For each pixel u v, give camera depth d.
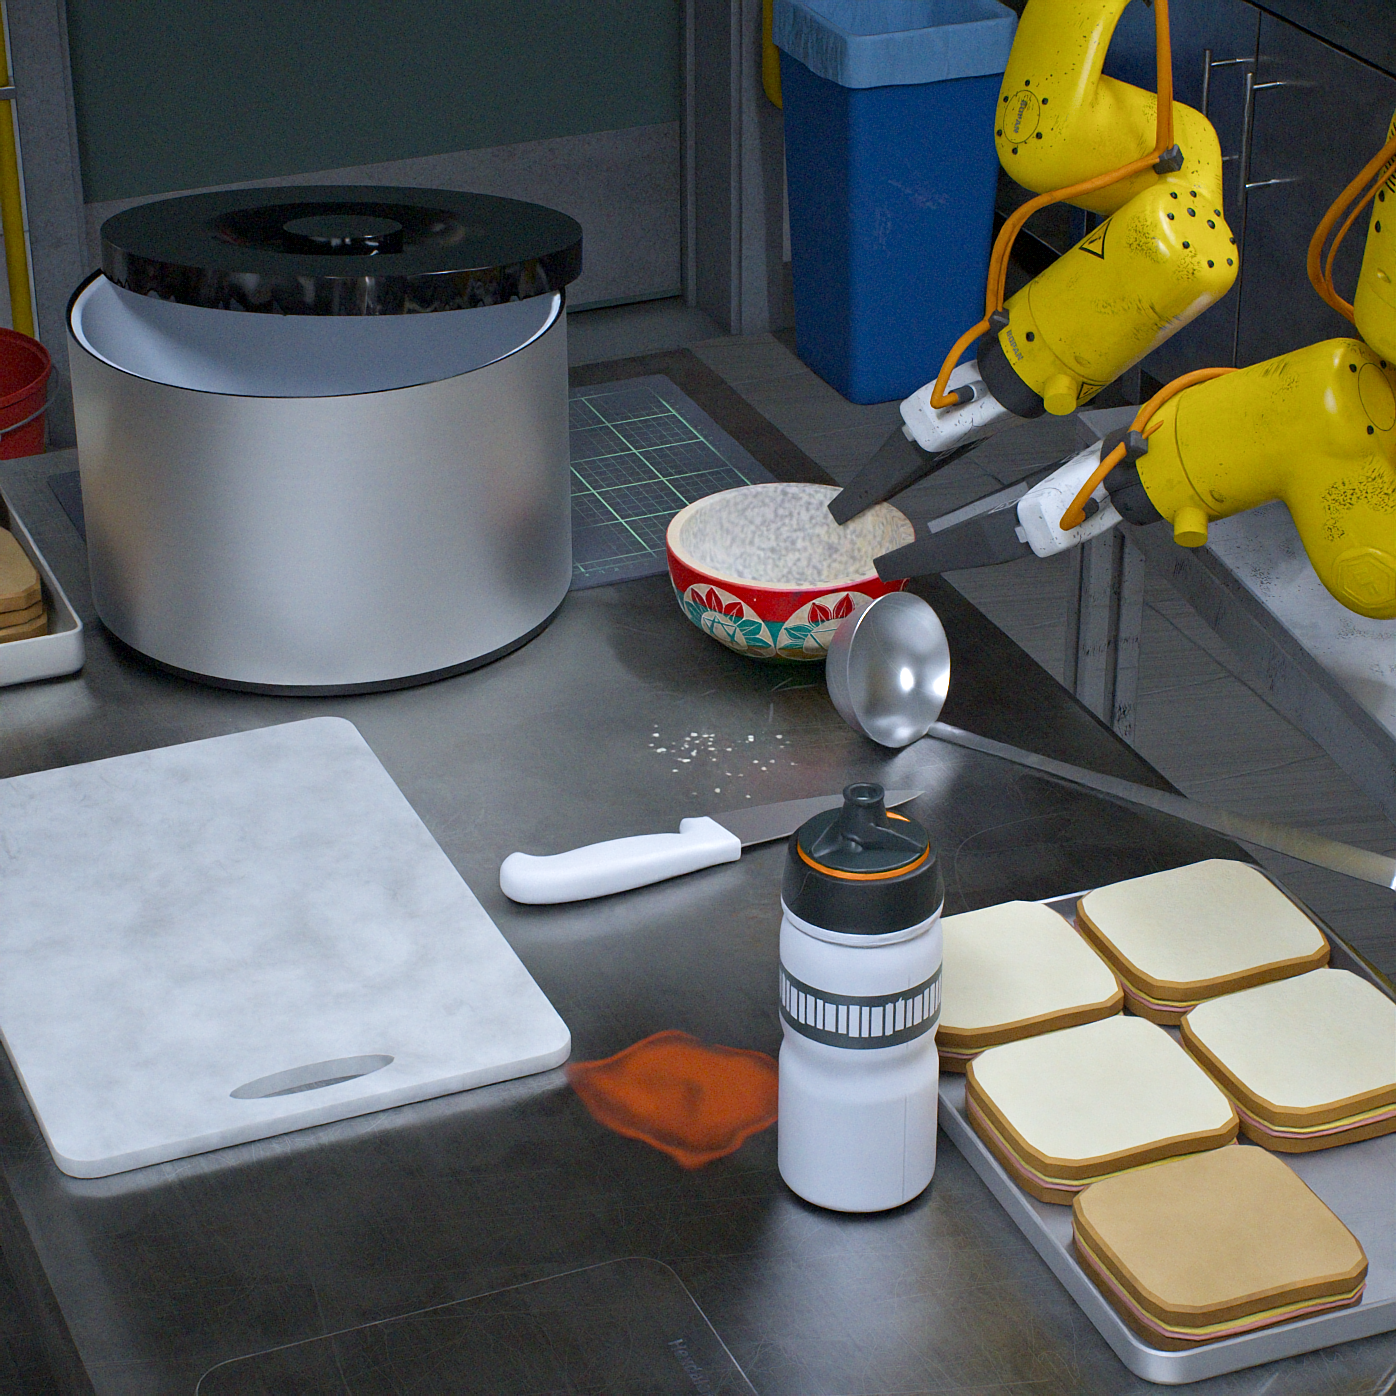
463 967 1.777
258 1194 1.624
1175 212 1.939
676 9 4.812
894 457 2.089
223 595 2.030
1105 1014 1.711
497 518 2.052
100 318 2.132
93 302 2.119
